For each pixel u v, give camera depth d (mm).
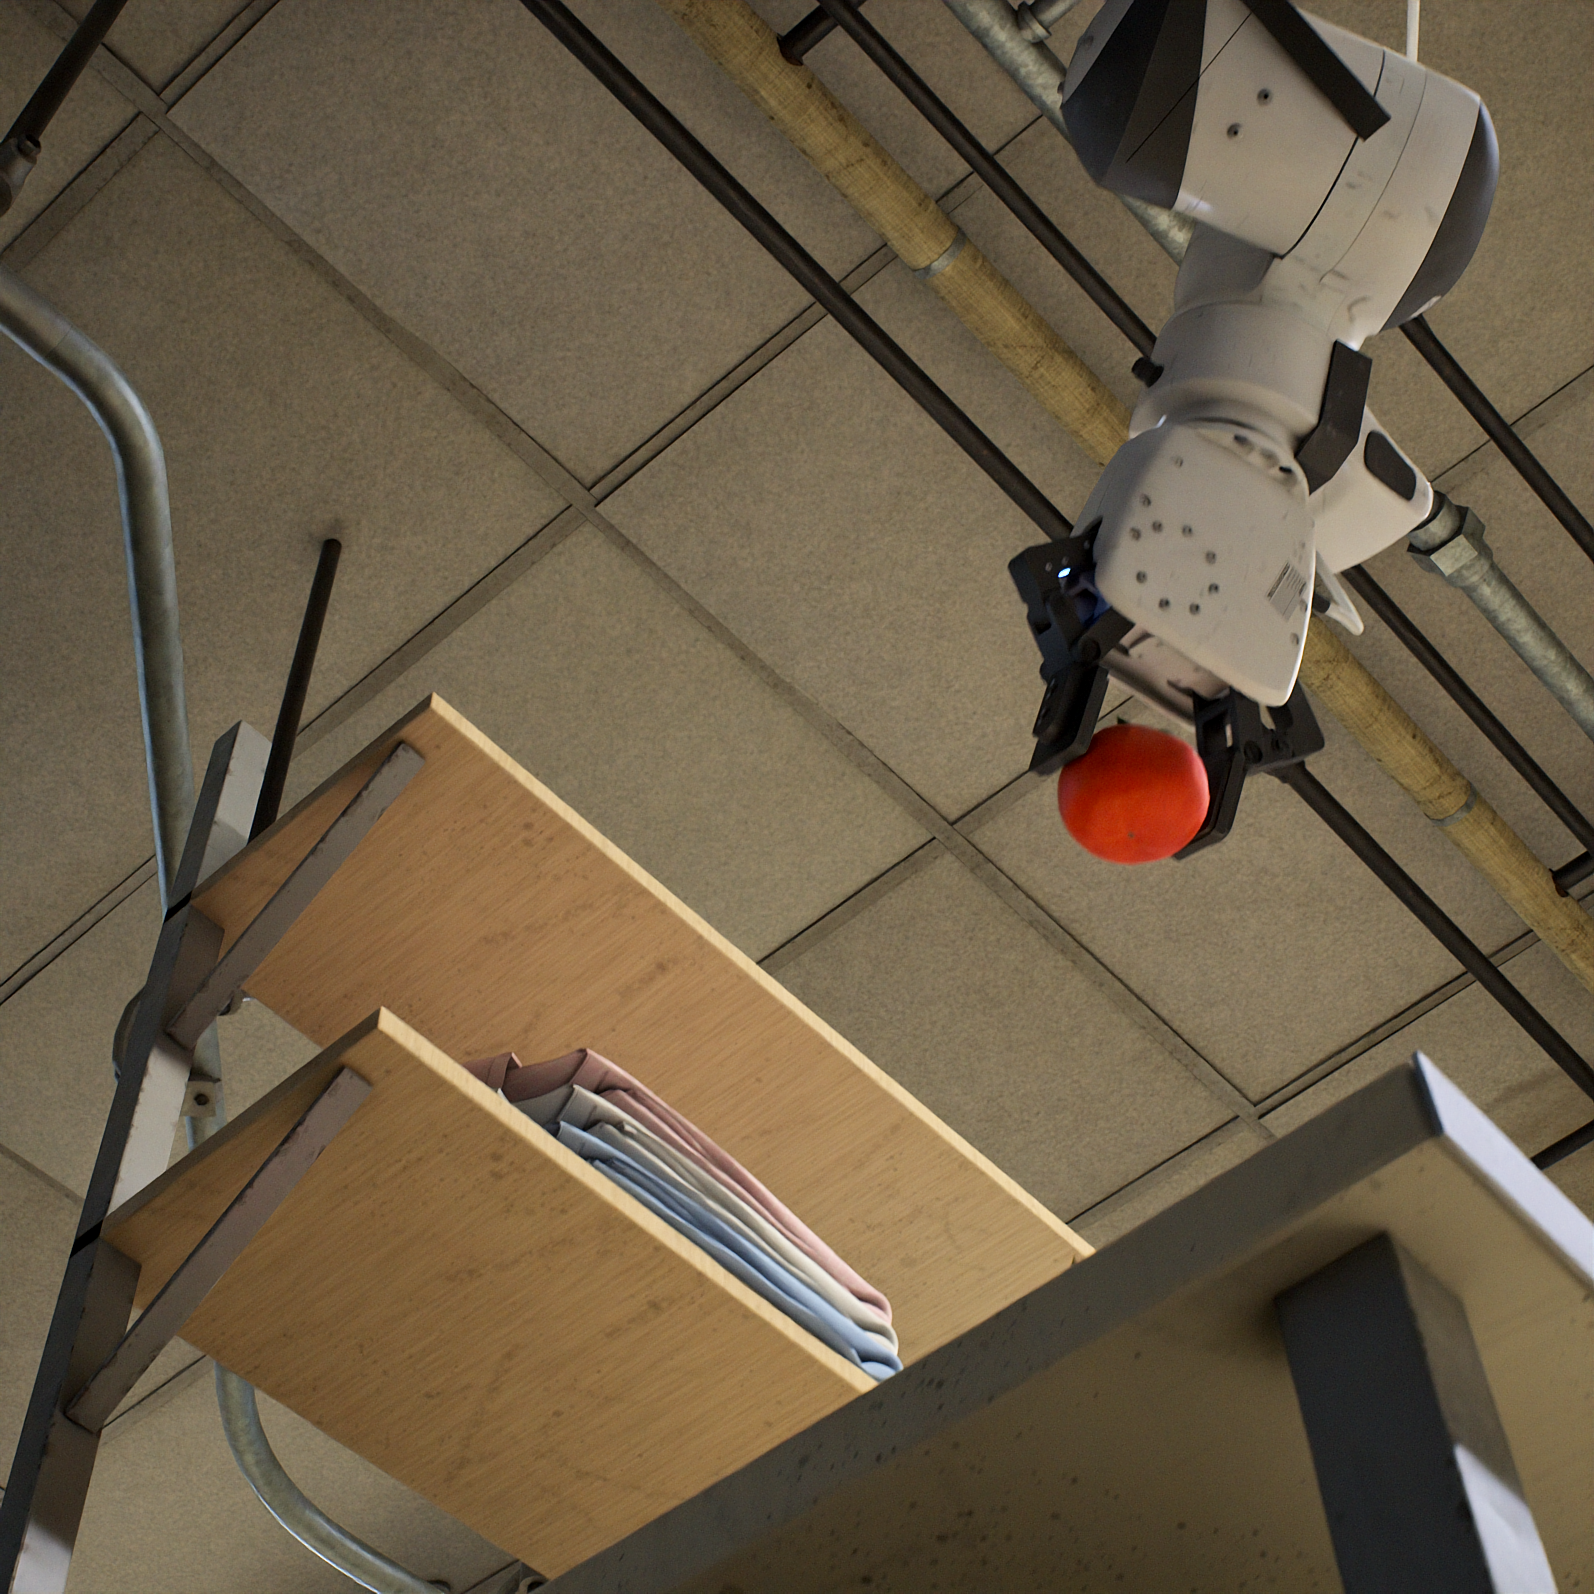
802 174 2520
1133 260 2553
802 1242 1485
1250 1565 781
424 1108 1303
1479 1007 3152
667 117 2305
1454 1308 702
